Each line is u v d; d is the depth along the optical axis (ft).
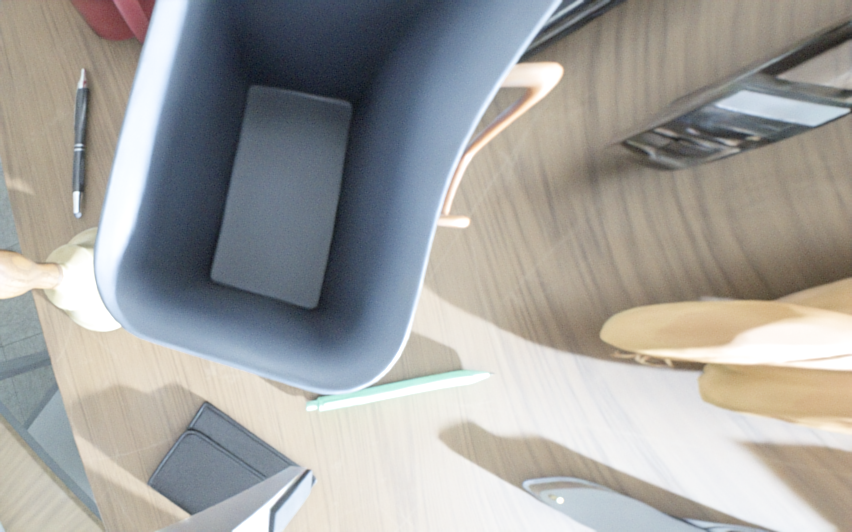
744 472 0.653
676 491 0.671
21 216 1.126
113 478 1.110
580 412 0.682
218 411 0.963
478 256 0.703
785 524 0.655
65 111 1.037
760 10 0.612
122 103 0.973
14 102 1.098
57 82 1.036
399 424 0.808
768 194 0.616
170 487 0.994
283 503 0.292
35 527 2.012
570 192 0.653
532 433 0.706
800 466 0.642
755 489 0.654
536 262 0.673
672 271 0.637
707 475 0.661
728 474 0.656
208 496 0.962
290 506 0.306
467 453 0.750
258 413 0.942
